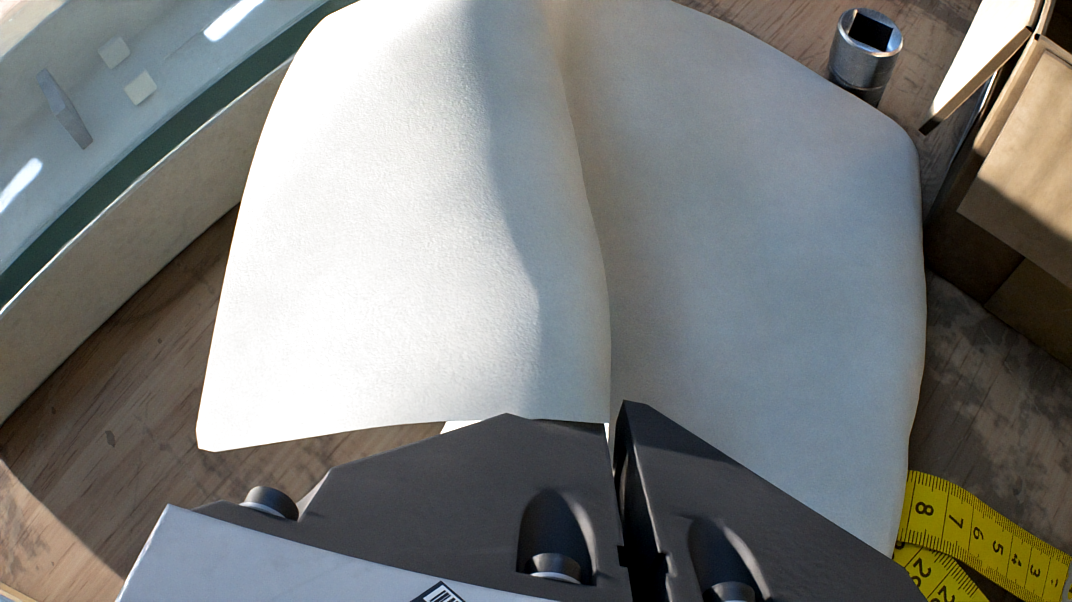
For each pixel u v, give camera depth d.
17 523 0.209
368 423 0.111
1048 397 0.202
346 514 0.071
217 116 0.219
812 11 0.271
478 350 0.115
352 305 0.125
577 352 0.116
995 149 0.157
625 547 0.097
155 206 0.222
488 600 0.061
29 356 0.216
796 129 0.218
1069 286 0.165
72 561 0.203
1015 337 0.211
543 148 0.148
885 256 0.191
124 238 0.220
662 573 0.078
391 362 0.117
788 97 0.225
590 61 0.224
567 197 0.142
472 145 0.144
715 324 0.201
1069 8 0.258
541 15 0.186
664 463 0.103
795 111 0.222
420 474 0.084
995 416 0.201
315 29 0.196
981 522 0.169
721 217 0.212
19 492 0.214
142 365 0.230
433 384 0.113
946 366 0.210
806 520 0.092
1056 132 0.143
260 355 0.124
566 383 0.112
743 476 0.103
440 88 0.155
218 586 0.056
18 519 0.210
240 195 0.248
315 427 0.113
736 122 0.220
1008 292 0.200
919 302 0.188
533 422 0.108
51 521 0.209
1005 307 0.206
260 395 0.119
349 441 0.215
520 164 0.142
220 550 0.059
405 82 0.158
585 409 0.111
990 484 0.193
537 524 0.082
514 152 0.144
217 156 0.229
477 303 0.121
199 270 0.243
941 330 0.214
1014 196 0.161
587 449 0.102
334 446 0.215
